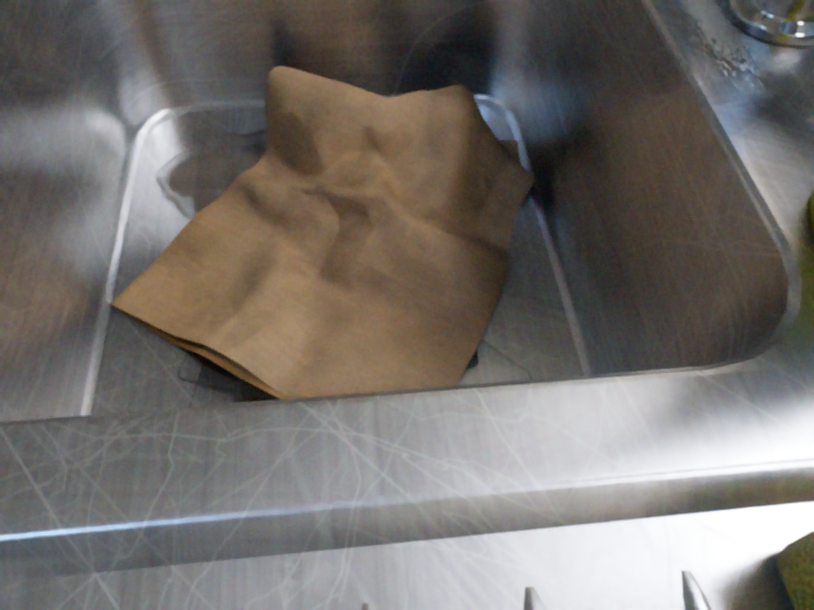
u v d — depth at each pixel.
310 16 0.508
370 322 0.423
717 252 0.285
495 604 0.177
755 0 0.319
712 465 0.194
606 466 0.193
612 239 0.386
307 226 0.464
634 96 0.354
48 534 0.178
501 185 0.493
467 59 0.550
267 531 0.182
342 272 0.441
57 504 0.183
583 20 0.417
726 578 0.182
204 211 0.483
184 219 0.486
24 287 0.348
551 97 0.477
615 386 0.208
